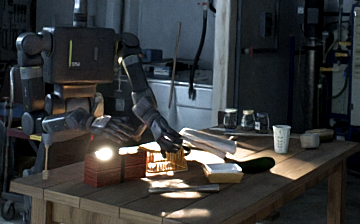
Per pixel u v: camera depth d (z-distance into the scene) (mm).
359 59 6067
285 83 6713
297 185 2142
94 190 1883
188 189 1885
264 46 6191
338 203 2794
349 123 6105
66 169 2128
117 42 2666
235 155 2475
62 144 2653
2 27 6494
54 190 1864
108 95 6278
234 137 2701
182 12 8227
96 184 1906
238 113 5691
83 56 2568
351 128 6092
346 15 6849
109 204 1750
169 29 8318
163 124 2084
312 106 6385
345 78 6178
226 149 2358
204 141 2372
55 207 1949
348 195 5051
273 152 2567
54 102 2549
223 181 2029
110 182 1944
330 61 6446
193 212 1707
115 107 6223
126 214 1717
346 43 6219
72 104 2596
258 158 2219
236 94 5561
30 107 2458
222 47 5478
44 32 2517
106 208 1754
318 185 5330
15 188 1942
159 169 2122
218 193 1910
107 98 6282
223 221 1648
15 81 5276
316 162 2411
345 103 6352
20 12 6788
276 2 6398
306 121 6397
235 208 1762
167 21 8342
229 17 5460
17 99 5219
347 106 6340
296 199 4867
